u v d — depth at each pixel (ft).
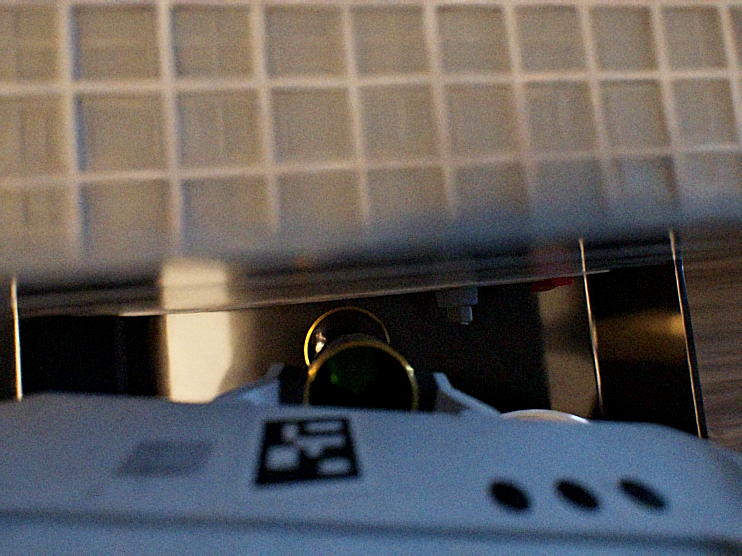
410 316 0.882
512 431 0.286
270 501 0.199
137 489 0.201
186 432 0.255
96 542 0.175
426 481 0.224
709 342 3.889
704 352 3.875
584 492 0.222
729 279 3.967
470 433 0.279
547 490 0.223
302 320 0.852
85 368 0.698
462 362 0.889
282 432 0.262
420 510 0.201
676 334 0.709
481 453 0.255
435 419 0.297
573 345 0.924
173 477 0.212
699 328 3.887
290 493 0.205
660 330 0.743
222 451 0.238
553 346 0.918
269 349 0.839
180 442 0.242
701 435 0.680
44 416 0.261
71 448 0.230
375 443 0.258
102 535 0.179
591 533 0.195
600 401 0.920
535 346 0.912
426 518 0.195
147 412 0.276
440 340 0.886
